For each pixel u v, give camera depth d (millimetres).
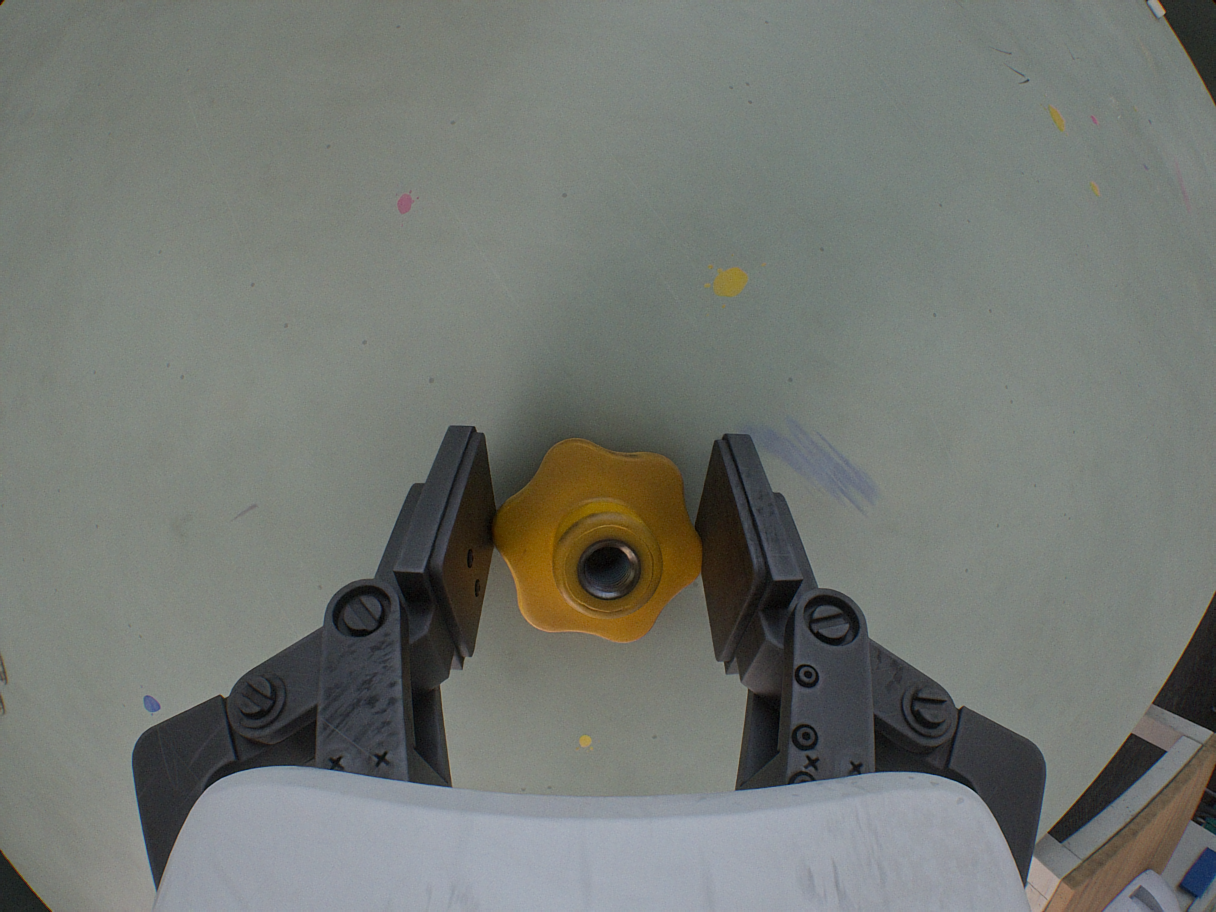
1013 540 135
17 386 98
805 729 52
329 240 110
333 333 112
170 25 95
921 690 59
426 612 70
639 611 106
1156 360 143
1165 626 155
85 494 105
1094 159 135
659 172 118
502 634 120
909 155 125
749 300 122
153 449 108
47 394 101
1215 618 1112
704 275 120
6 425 98
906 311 127
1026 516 135
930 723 55
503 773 122
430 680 74
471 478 88
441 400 116
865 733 52
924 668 134
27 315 97
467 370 116
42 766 103
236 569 112
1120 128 138
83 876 105
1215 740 206
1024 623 138
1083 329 136
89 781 107
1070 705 146
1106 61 136
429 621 69
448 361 115
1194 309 148
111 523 106
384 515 116
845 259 124
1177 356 146
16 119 86
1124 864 185
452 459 87
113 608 107
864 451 127
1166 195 143
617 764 125
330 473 114
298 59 105
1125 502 143
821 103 121
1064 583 140
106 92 94
